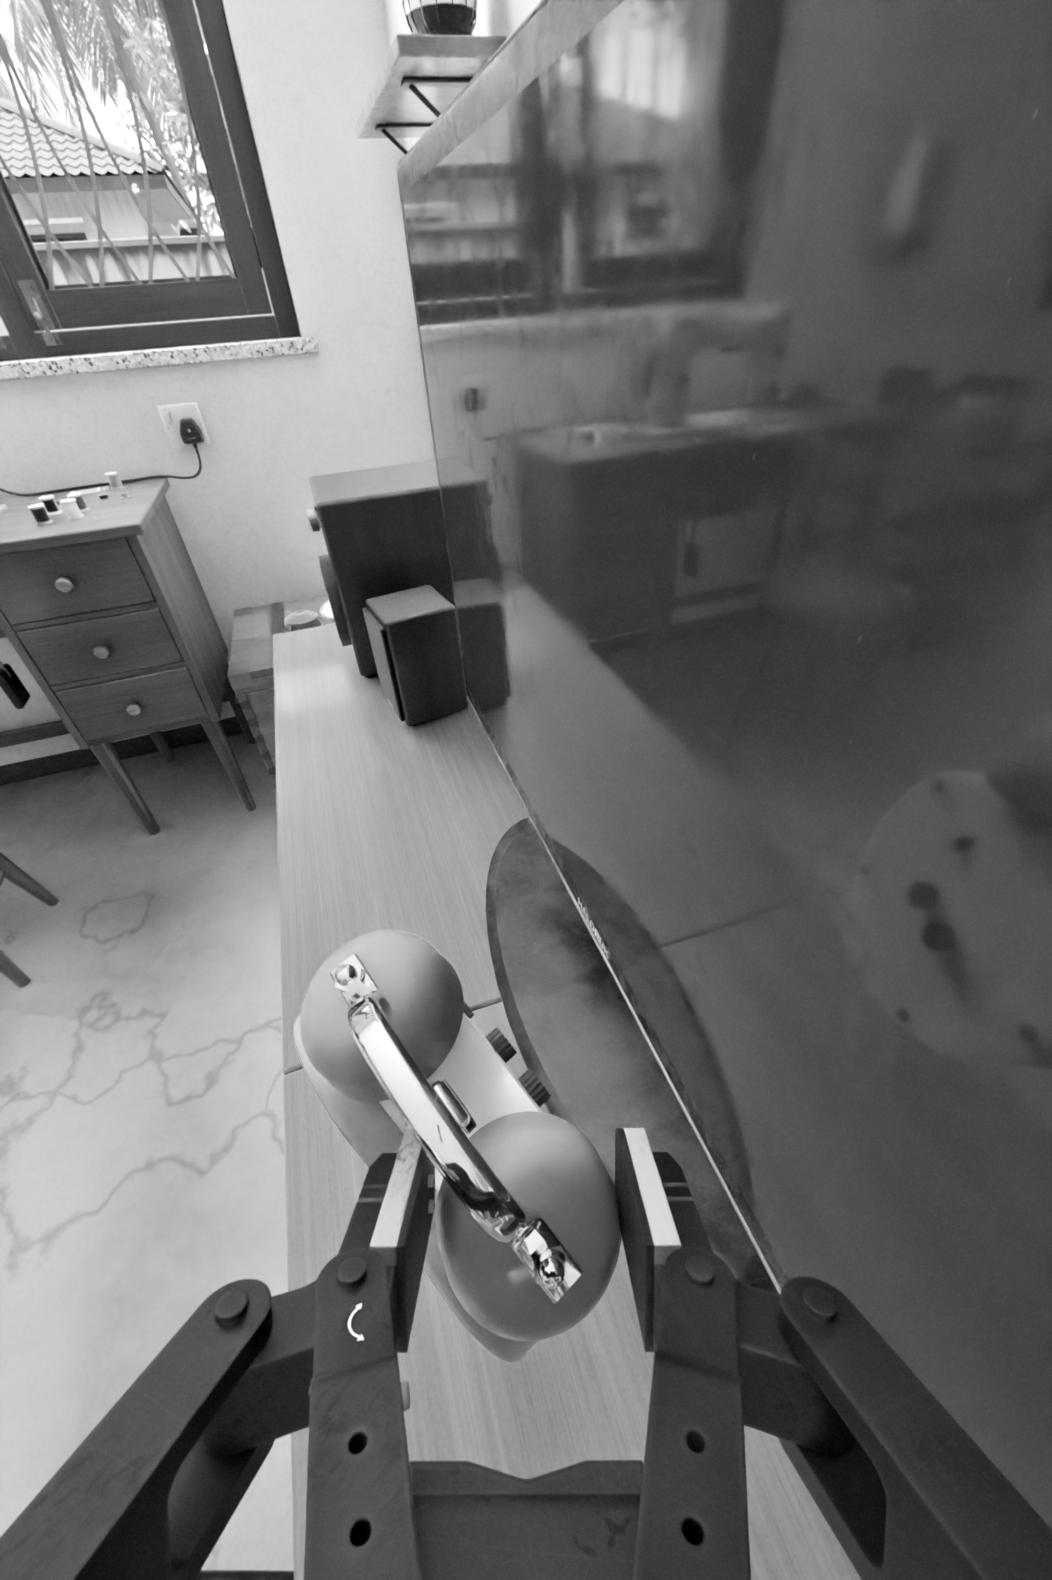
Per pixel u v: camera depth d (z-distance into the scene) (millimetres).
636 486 216
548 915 518
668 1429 77
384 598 749
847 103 111
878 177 109
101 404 1371
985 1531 70
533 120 221
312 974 506
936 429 110
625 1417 297
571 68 190
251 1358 94
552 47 198
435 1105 120
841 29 108
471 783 693
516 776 543
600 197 193
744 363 151
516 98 229
